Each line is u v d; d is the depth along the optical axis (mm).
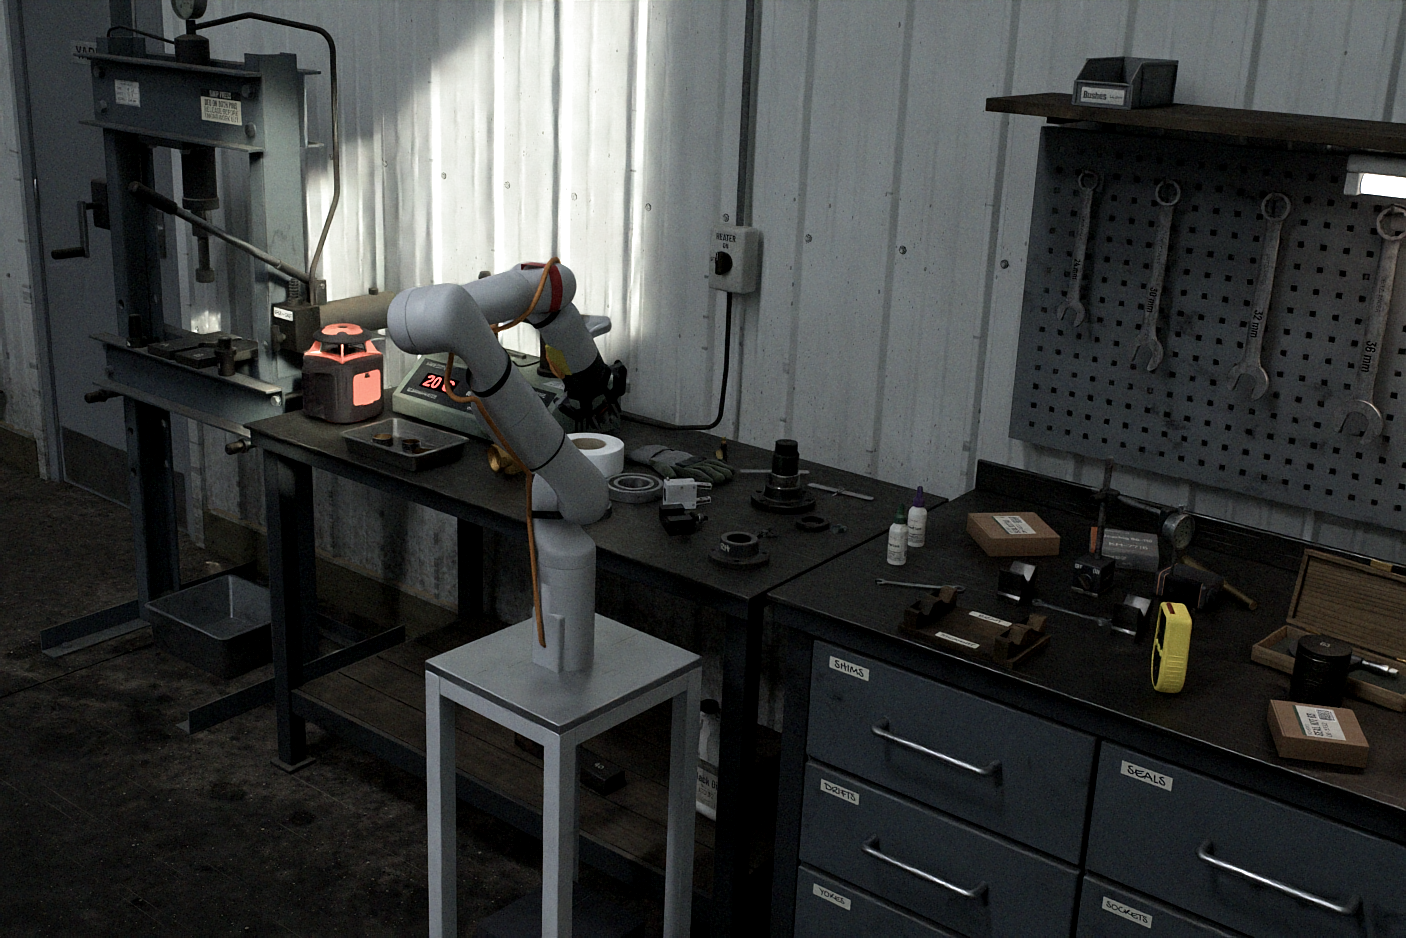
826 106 3142
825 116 3149
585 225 3632
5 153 5247
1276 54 2567
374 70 3964
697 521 2910
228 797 3507
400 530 4320
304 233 4310
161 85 3771
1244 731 2091
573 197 3628
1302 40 2532
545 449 2200
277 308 3651
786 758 2584
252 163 3620
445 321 1982
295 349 3642
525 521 2878
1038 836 2280
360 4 3964
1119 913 2219
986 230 2952
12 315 5457
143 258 4159
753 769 2751
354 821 3432
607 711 2300
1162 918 2177
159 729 3798
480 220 3853
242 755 3692
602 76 3502
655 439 3401
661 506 2893
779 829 2629
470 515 2991
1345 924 2008
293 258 3723
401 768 3367
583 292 3682
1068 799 2233
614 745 3385
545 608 2366
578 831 2750
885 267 3113
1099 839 2215
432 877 2510
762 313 3352
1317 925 2033
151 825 3383
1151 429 2782
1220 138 2654
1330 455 2590
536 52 3614
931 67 2974
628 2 3409
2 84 5167
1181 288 2691
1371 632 2312
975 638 2321
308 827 3401
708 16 3281
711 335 3450
